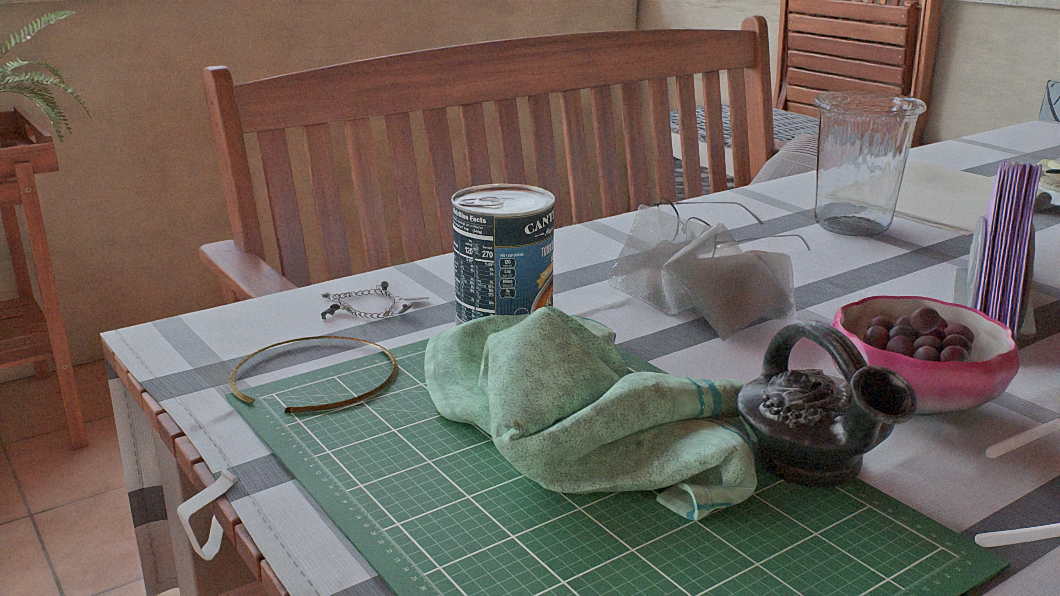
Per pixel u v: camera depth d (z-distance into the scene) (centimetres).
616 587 53.6
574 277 97.2
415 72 159.1
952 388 67.2
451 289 94.1
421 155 291.5
